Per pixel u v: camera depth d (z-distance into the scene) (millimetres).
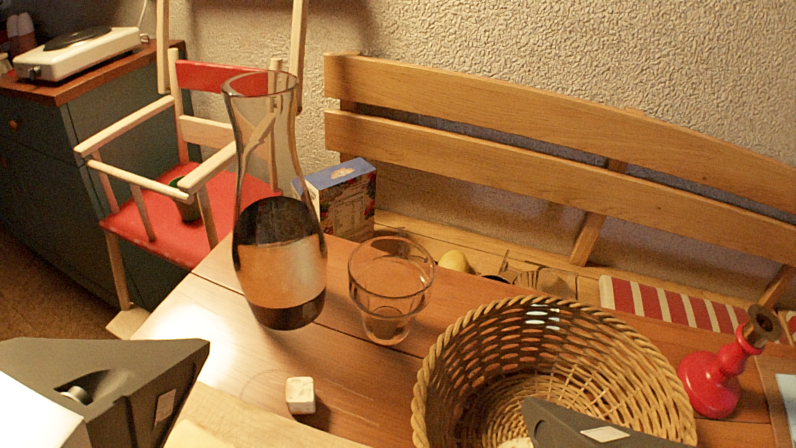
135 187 667
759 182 621
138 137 914
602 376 353
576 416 99
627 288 793
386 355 372
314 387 337
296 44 745
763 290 776
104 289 1101
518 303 350
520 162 801
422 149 861
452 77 754
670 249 828
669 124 654
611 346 332
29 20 854
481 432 305
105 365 66
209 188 903
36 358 54
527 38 712
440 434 286
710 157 644
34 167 866
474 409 323
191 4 902
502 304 345
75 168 762
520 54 733
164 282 1121
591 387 335
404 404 330
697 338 386
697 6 557
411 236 967
